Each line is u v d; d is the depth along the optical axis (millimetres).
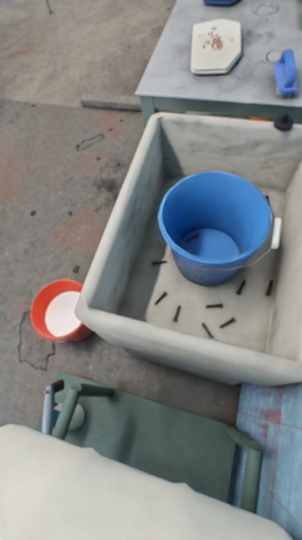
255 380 728
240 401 1256
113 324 633
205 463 989
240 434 810
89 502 413
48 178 2028
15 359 1498
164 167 1098
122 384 1381
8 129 2322
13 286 1687
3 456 461
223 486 955
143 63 2483
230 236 971
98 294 705
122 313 911
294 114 887
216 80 947
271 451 716
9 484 421
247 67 956
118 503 419
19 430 546
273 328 804
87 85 2445
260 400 926
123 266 855
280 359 566
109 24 2839
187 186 818
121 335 673
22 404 1397
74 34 2840
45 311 1440
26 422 1360
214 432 1025
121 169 1978
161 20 2752
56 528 377
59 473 444
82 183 1967
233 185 804
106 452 1039
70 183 1981
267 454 741
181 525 396
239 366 594
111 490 440
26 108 2413
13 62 2756
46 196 1958
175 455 1010
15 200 1978
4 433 516
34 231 1842
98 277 694
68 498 414
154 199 1053
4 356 1512
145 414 1077
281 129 810
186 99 945
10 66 2731
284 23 1040
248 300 879
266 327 839
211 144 938
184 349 601
